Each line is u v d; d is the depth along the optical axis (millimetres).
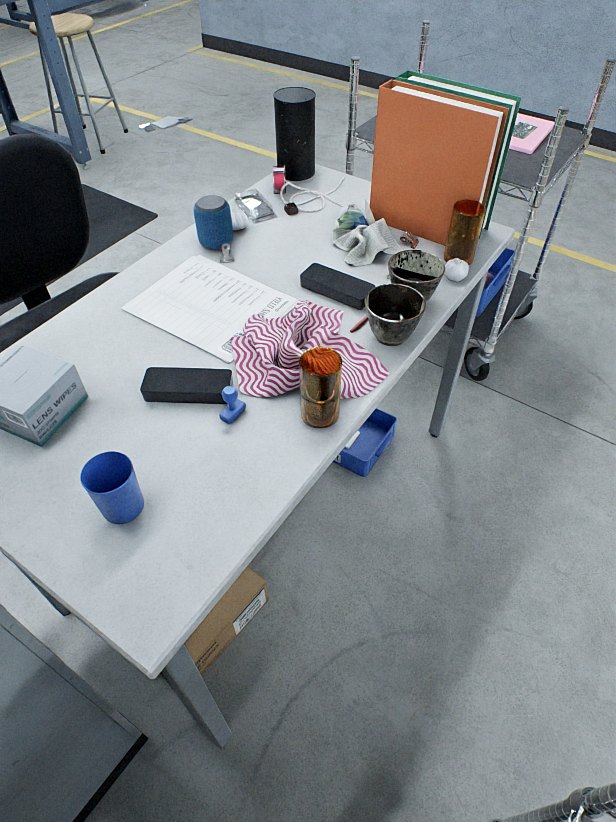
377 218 1324
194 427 925
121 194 2914
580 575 1561
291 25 3914
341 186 1441
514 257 1631
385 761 1268
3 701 769
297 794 1226
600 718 1323
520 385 2032
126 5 5278
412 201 1241
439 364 2101
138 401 962
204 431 920
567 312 2300
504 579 1554
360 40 3709
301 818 1197
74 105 2866
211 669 1399
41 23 2545
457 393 2006
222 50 4363
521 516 1683
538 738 1297
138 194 2913
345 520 1674
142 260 1229
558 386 2030
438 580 1553
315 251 1251
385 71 3750
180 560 773
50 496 838
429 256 1107
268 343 985
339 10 3658
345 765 1263
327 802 1217
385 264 1220
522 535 1642
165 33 4688
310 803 1215
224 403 956
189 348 1047
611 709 1336
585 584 1543
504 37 3219
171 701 1350
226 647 1425
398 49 3608
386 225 1226
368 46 3705
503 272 1955
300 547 1617
